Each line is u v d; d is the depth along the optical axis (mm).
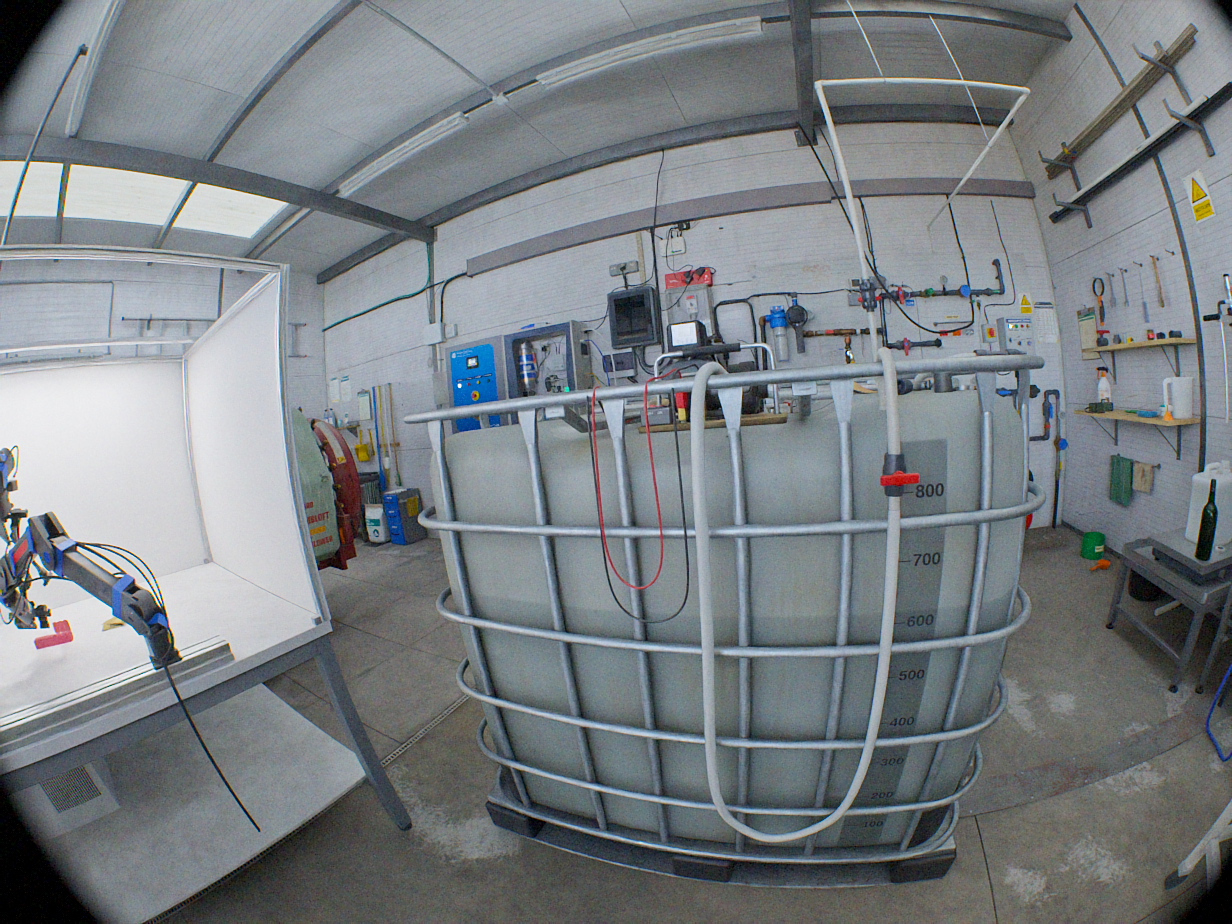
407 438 4186
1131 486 1498
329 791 726
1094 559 1690
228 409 934
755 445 636
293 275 4066
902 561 557
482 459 776
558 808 846
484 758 1214
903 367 501
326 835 730
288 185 2247
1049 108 1474
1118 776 473
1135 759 476
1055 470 2330
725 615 654
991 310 2371
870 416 579
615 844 849
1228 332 632
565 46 1833
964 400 536
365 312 4229
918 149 2401
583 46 1853
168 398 1048
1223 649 504
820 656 574
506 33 1639
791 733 636
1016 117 1902
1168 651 671
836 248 2736
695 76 2209
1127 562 1049
